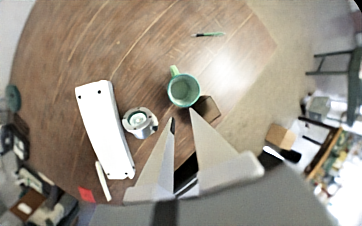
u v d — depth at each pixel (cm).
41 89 28.3
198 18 28.3
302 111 142.1
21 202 34.8
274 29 91.7
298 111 140.4
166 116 39.0
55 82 28.9
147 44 30.2
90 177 45.3
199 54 32.9
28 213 34.3
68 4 19.2
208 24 29.3
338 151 66.3
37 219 50.0
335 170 67.0
